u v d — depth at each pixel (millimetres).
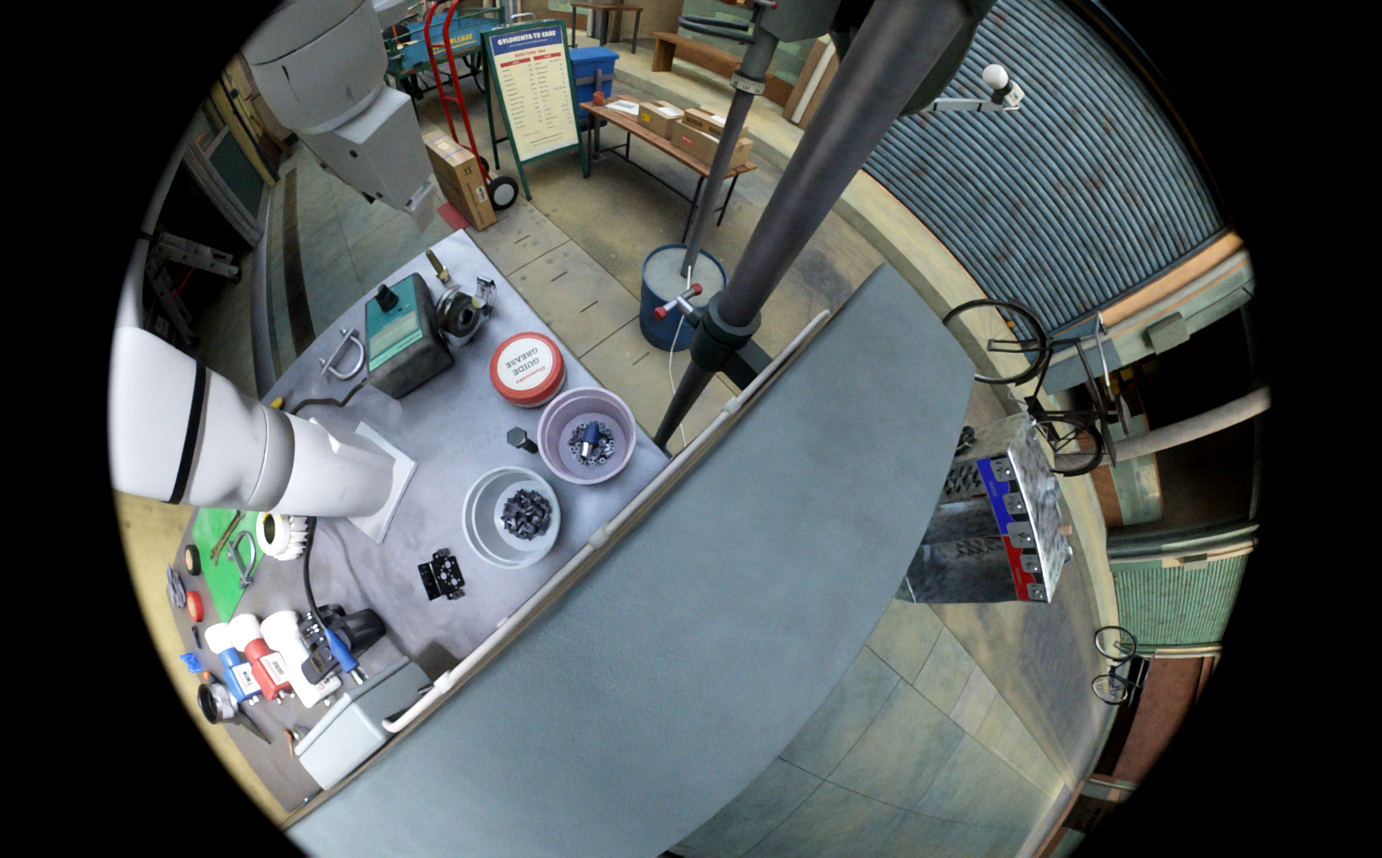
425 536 266
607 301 1291
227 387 73
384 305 274
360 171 102
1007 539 490
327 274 987
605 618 93
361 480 213
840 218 1979
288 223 965
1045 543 425
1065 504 1666
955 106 369
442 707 69
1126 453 1051
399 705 117
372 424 281
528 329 365
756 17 296
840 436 135
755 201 1775
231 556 138
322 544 219
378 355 253
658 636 94
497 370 306
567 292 1263
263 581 163
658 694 87
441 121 1523
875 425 142
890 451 140
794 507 120
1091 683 1358
